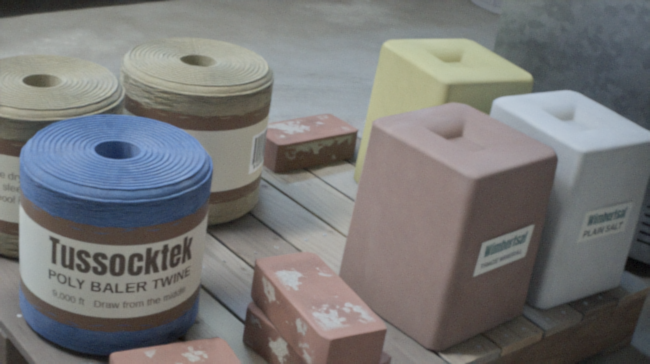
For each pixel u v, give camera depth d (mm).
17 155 1409
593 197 1469
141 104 1556
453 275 1356
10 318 1380
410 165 1358
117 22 2897
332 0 3342
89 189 1202
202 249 1346
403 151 1361
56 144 1293
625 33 1749
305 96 2537
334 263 1598
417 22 3242
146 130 1352
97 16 2930
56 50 2648
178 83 1520
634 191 1523
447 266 1351
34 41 2696
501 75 1640
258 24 3013
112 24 2877
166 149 1312
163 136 1346
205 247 1597
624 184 1498
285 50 2829
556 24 1812
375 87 1753
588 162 1421
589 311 1562
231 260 1572
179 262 1291
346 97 2565
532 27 1839
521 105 1527
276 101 2486
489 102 1635
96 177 1221
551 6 1802
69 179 1209
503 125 1443
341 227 1702
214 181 1602
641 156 1488
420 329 1418
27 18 2863
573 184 1439
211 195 1615
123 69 1578
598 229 1516
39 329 1336
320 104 2502
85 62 1552
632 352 1701
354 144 1933
